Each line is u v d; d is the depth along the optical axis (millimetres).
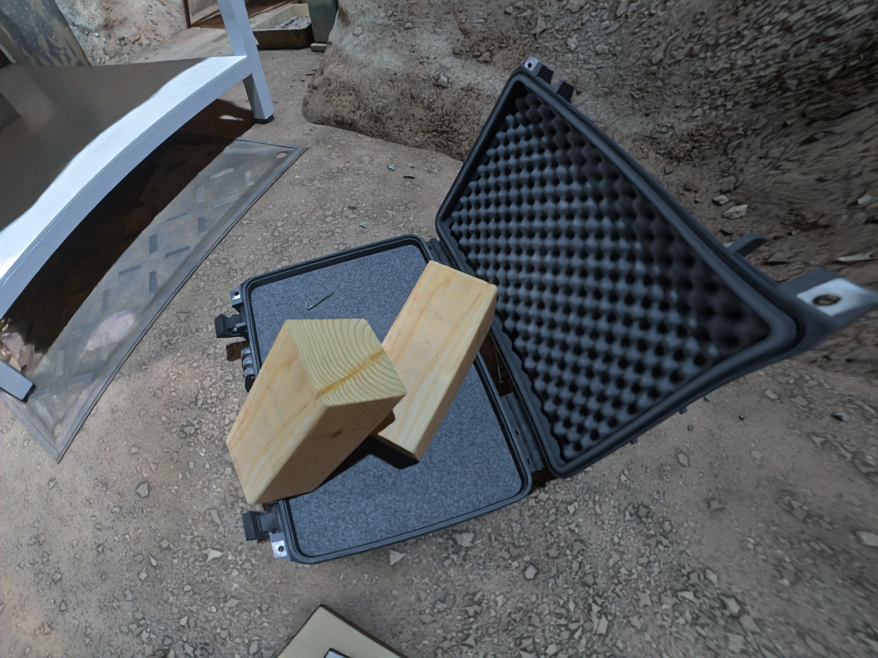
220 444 644
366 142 978
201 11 2077
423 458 501
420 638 467
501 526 526
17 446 692
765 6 552
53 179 738
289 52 1401
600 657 415
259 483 419
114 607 526
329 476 506
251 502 445
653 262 326
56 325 827
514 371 498
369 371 364
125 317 797
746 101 595
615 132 717
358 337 387
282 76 1265
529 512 529
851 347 533
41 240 651
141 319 789
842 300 208
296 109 1116
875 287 524
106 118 847
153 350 752
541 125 421
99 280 870
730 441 513
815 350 549
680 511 480
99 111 887
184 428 666
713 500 479
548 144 423
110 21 1715
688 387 281
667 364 311
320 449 387
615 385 376
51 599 538
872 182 534
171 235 899
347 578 523
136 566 558
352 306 623
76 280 888
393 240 658
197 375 711
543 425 467
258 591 526
